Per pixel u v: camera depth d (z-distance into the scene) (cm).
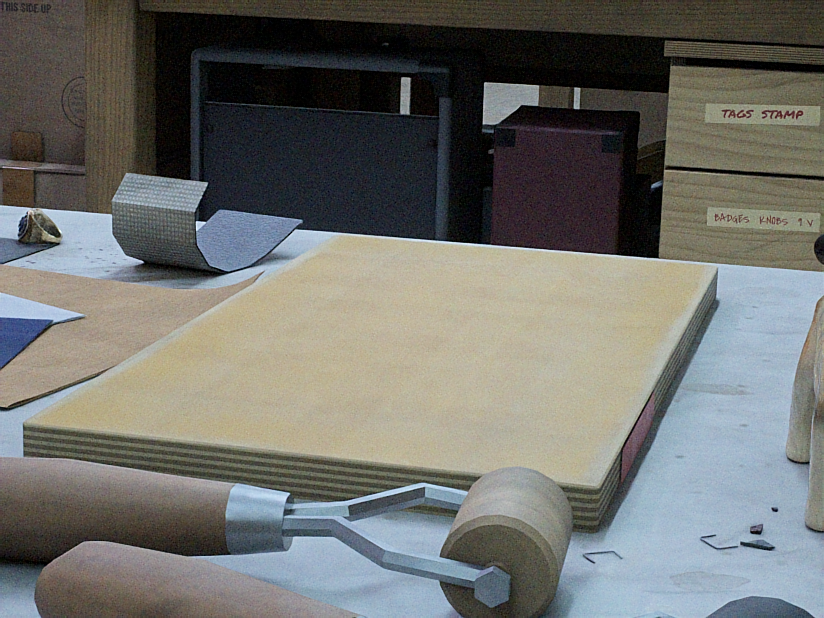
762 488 60.8
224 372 66.8
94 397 63.3
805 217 213.5
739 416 68.8
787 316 84.6
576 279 83.9
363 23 326.7
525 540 48.0
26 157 269.5
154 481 51.6
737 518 57.9
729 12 210.6
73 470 51.8
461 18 218.8
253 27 306.9
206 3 226.6
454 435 60.4
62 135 267.5
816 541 56.1
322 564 53.1
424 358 69.5
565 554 49.9
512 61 321.2
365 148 230.6
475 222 244.6
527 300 79.4
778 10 209.2
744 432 66.8
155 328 78.5
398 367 68.2
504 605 48.5
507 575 47.5
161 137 277.0
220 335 72.0
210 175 236.8
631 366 69.3
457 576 47.8
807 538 56.3
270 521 50.7
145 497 51.1
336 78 318.4
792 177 213.7
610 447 59.7
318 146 232.2
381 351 70.3
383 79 336.0
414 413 62.7
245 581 43.7
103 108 232.1
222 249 93.3
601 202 221.8
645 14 213.1
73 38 263.6
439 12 219.3
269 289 80.0
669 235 218.1
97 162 233.9
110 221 101.9
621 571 53.2
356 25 319.4
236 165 235.6
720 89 212.9
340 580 51.9
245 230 94.6
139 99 232.0
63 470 51.8
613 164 220.5
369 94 337.3
